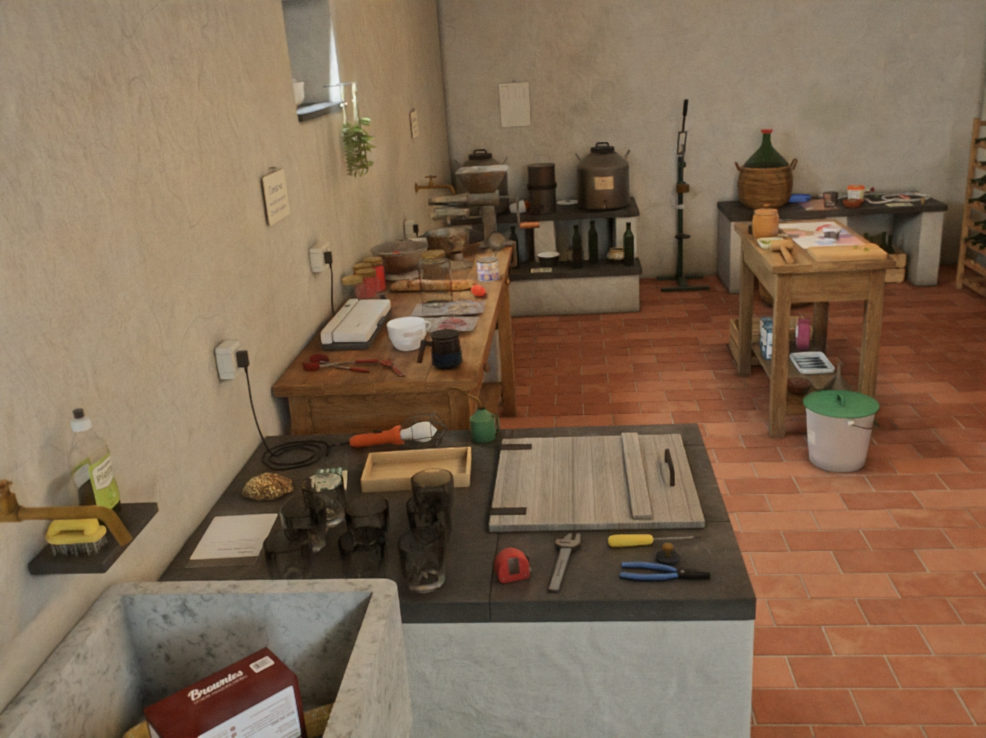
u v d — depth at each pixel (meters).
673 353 5.118
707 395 4.498
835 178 6.359
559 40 6.187
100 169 1.690
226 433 2.247
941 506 3.342
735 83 6.194
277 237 2.688
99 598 1.615
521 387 4.774
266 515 2.069
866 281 3.722
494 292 3.369
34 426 1.453
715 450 3.909
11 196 1.419
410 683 1.777
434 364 2.604
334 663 1.639
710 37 6.107
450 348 2.576
